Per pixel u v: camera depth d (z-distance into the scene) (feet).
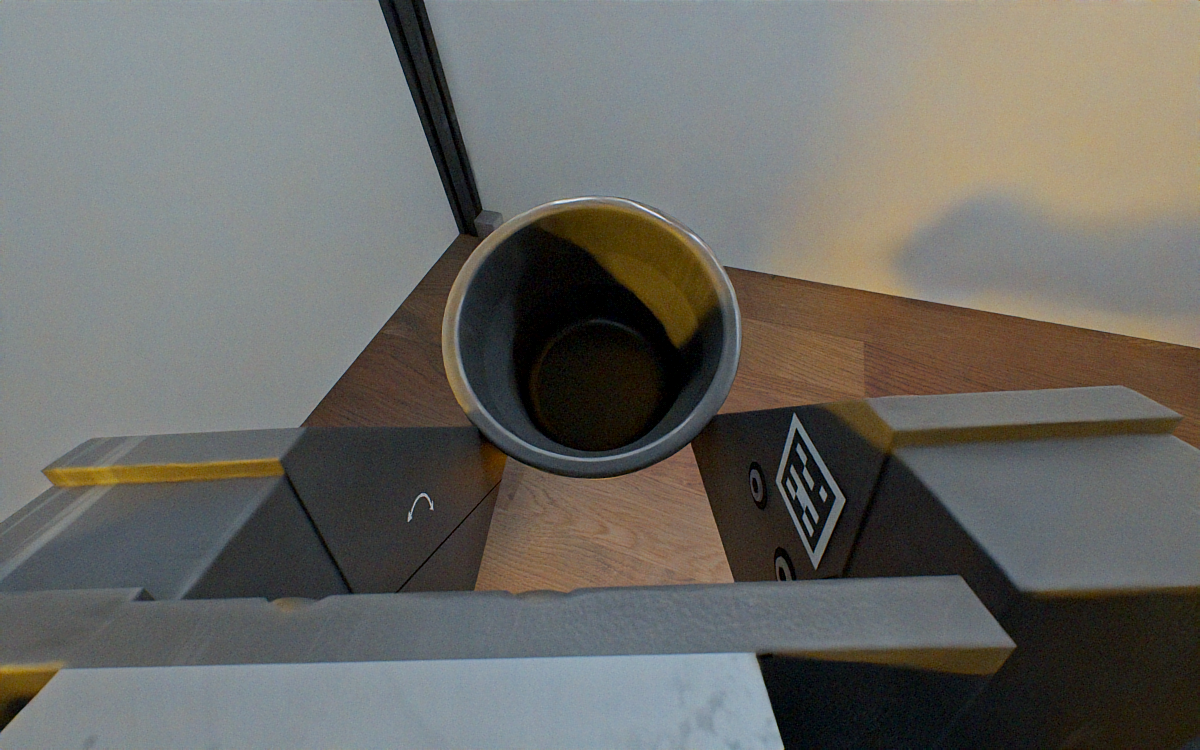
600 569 1.473
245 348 1.600
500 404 0.455
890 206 1.826
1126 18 1.230
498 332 0.487
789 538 0.212
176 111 1.252
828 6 1.423
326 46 1.623
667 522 1.552
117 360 1.258
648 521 1.558
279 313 1.694
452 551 0.285
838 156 1.750
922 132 1.594
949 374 1.841
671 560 1.475
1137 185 1.499
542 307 0.543
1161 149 1.410
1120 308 1.821
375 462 0.197
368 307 2.122
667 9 1.576
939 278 1.990
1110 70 1.316
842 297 2.149
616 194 2.238
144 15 1.144
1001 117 1.486
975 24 1.340
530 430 0.469
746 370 1.924
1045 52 1.334
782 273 2.256
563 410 0.599
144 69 1.168
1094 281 1.776
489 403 0.412
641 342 0.620
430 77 1.976
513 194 2.469
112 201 1.169
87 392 1.212
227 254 1.469
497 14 1.784
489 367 0.466
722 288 0.377
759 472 0.247
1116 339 1.889
